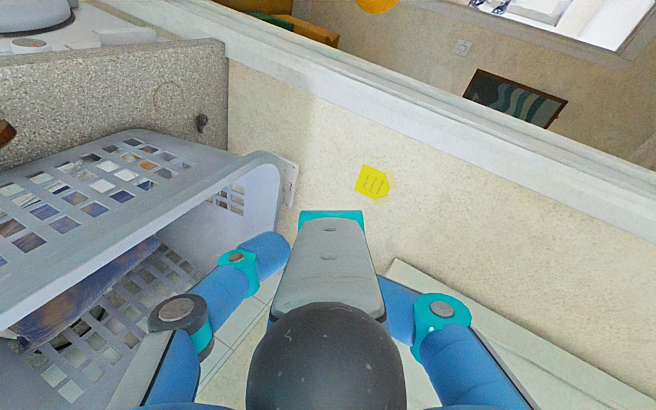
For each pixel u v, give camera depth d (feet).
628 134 5.455
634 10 8.857
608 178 1.486
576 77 5.404
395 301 0.273
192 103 2.114
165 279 2.131
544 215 1.716
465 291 2.254
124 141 1.662
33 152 1.421
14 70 1.227
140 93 1.744
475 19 5.635
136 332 1.860
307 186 2.487
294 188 2.536
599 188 1.497
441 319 0.247
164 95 1.888
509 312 2.160
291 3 7.049
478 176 1.783
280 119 2.272
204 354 0.268
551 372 1.839
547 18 14.482
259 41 1.996
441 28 5.998
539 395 1.732
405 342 0.267
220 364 2.369
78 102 1.486
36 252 1.003
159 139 1.703
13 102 1.272
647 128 5.295
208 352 0.272
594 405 1.762
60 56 1.374
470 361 0.207
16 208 1.162
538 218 1.740
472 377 0.197
